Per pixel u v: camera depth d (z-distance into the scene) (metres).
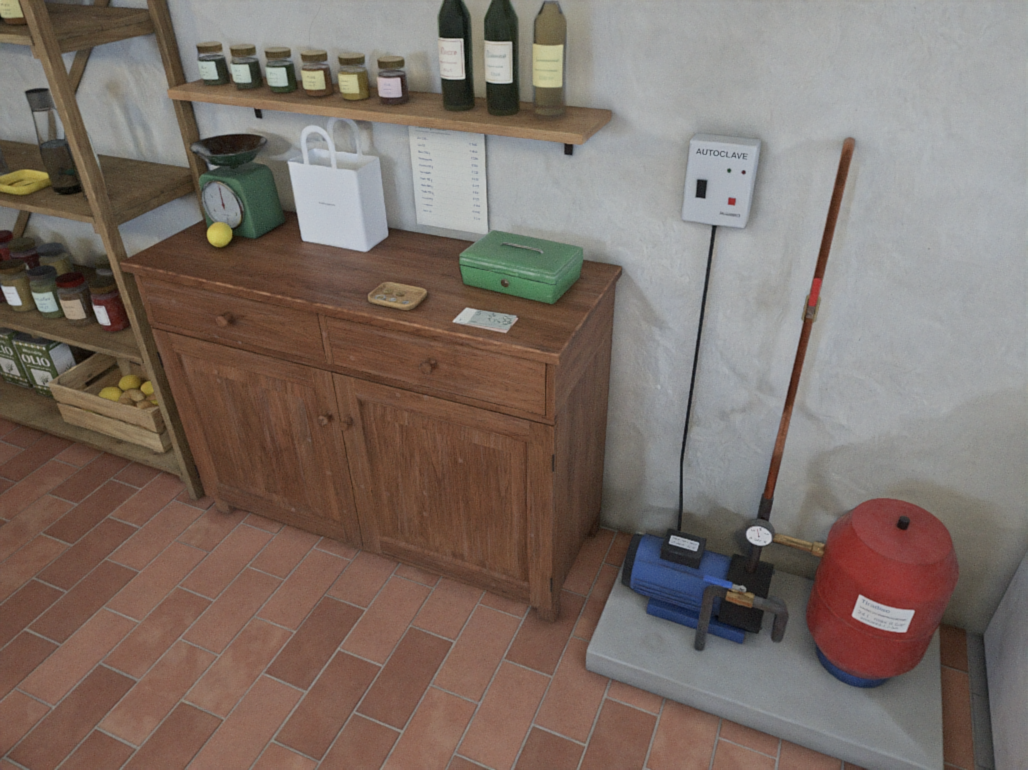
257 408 2.076
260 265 1.921
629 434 2.167
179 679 1.972
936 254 1.592
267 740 1.831
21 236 2.800
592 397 1.952
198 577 2.255
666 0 1.543
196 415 2.214
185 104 2.140
